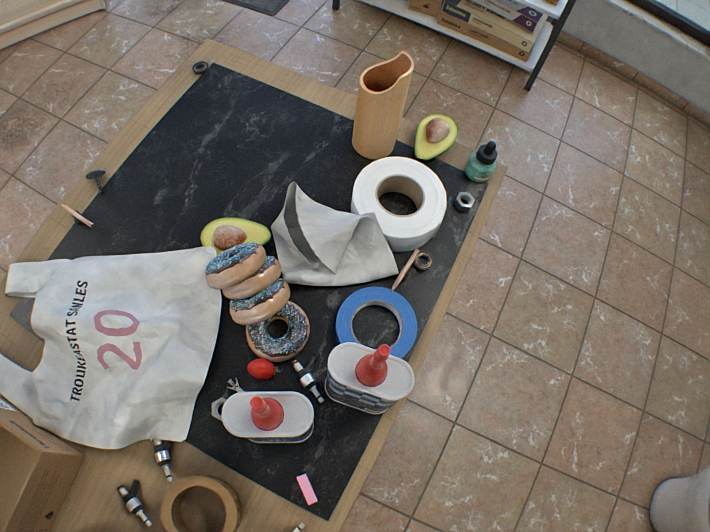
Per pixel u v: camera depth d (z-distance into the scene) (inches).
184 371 24.93
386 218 29.75
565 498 55.69
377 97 28.28
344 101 36.22
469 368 62.12
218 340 27.95
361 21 87.88
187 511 23.87
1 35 77.55
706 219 76.26
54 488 21.75
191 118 34.43
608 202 75.23
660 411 61.17
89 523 22.86
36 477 19.72
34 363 26.22
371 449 26.19
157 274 29.06
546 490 56.05
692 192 78.47
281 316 27.86
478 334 64.14
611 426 59.96
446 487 55.66
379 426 26.76
